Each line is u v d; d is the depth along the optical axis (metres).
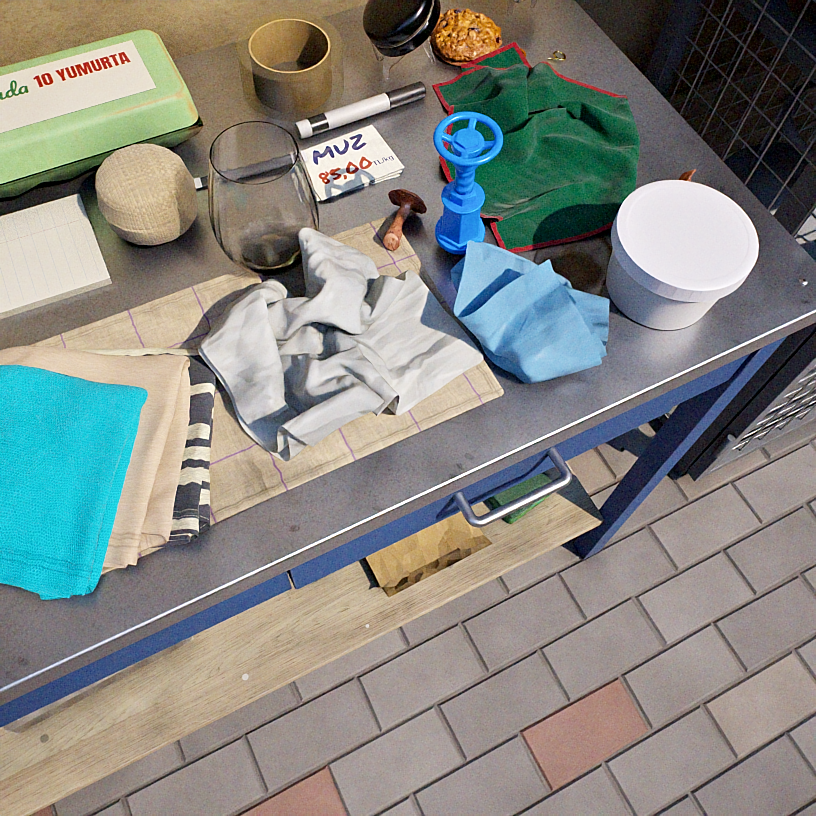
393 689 1.290
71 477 0.566
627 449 1.517
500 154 0.746
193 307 0.666
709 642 1.349
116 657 0.636
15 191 0.695
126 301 0.668
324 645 1.144
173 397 0.595
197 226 0.710
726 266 0.619
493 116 0.768
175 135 0.722
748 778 1.251
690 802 1.231
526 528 1.242
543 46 0.848
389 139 0.772
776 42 0.957
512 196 0.742
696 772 1.252
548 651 1.330
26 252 0.678
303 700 1.278
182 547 0.570
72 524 0.555
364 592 1.183
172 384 0.596
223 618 0.686
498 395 0.639
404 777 1.229
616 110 0.799
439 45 0.819
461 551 1.189
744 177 1.209
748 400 1.224
